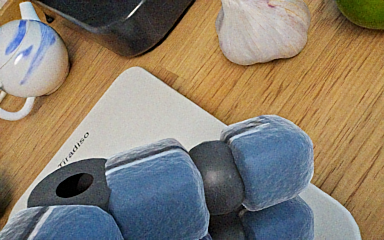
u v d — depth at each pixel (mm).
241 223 73
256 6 187
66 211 52
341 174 164
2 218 312
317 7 221
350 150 167
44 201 57
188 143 203
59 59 346
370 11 160
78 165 64
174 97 230
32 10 363
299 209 72
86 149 258
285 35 185
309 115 188
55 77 349
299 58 210
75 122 318
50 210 52
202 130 202
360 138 167
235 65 237
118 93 269
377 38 187
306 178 65
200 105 238
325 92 189
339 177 164
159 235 59
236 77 232
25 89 338
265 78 217
